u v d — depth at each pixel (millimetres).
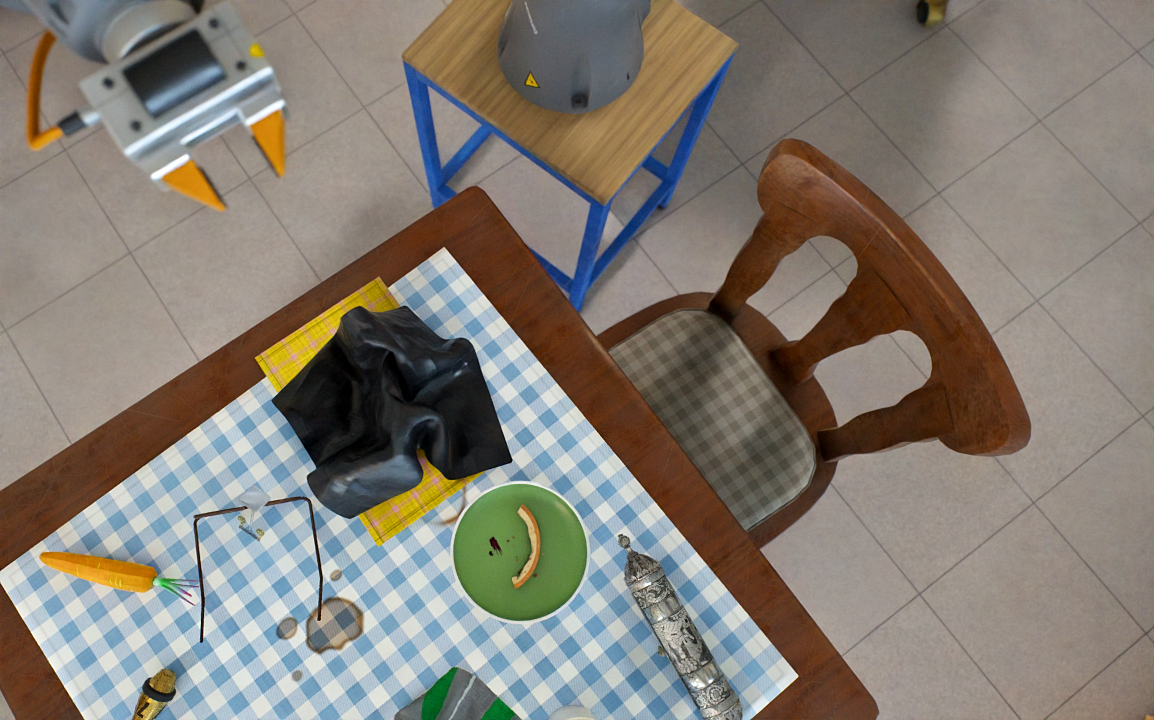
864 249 954
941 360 923
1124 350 1699
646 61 1239
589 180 1192
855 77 1860
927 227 1770
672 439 906
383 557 879
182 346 1724
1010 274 1742
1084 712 1532
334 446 902
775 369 1228
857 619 1577
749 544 878
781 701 840
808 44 1882
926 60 1868
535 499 882
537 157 1217
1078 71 1857
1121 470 1640
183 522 890
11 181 1820
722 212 1784
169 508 894
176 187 465
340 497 851
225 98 453
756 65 1870
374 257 962
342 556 880
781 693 842
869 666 1556
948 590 1588
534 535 862
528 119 1217
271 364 929
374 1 1922
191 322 1736
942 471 1643
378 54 1888
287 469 903
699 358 1210
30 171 1826
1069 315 1719
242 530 887
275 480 900
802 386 1222
